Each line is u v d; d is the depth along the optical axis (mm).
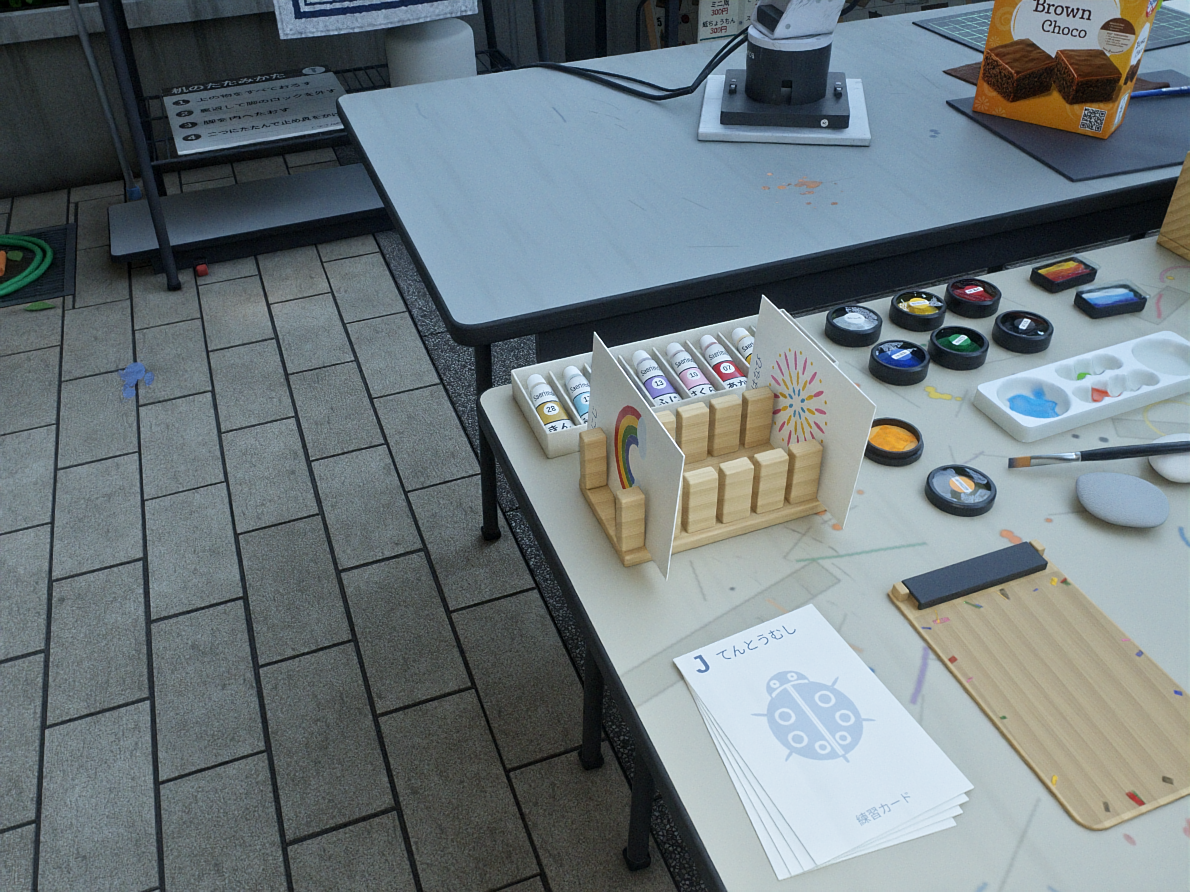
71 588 1664
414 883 1261
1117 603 655
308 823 1326
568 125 1199
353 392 2079
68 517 1800
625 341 959
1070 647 624
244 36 2820
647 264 933
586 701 1301
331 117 2431
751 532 713
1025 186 1045
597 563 693
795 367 722
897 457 762
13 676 1525
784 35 1124
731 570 685
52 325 2308
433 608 1614
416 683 1500
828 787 552
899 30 1452
